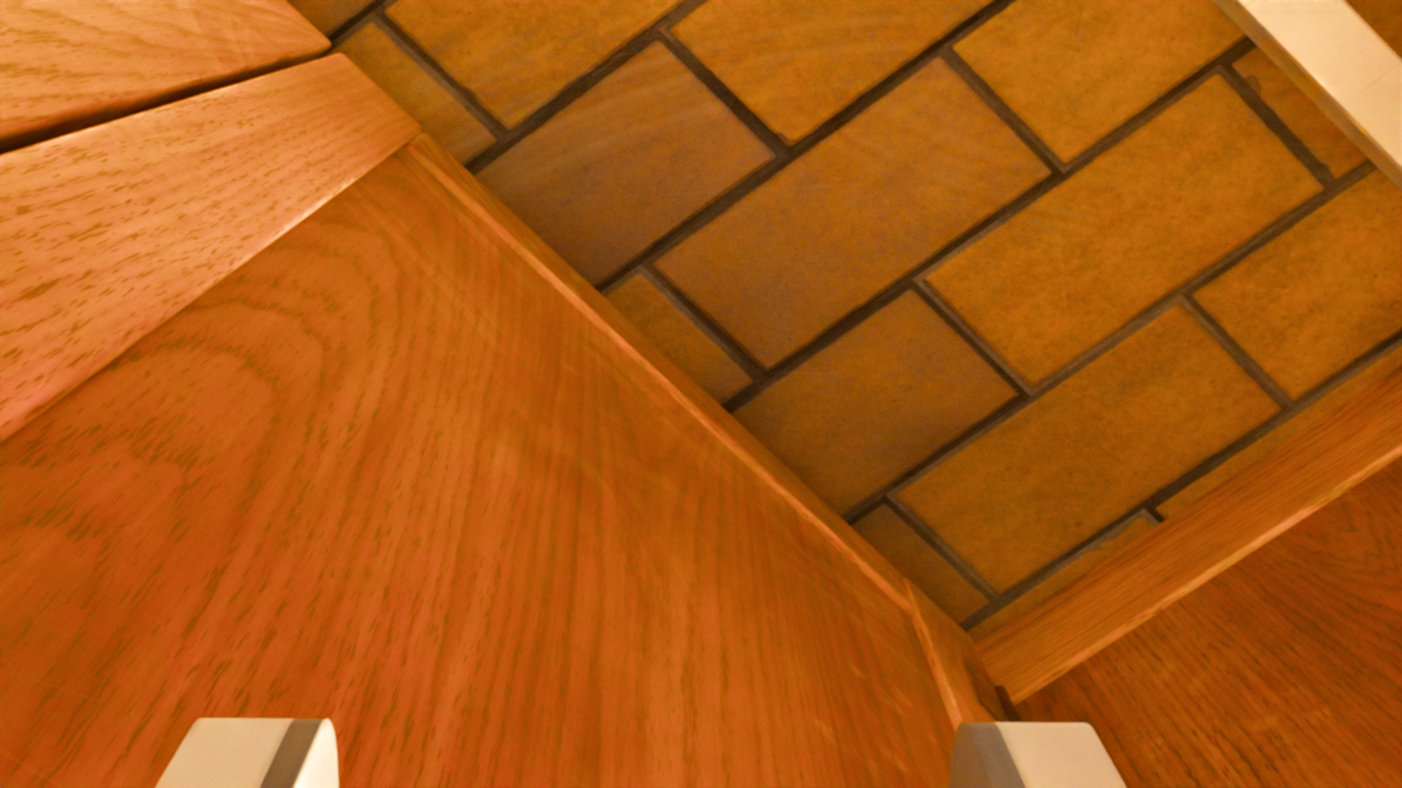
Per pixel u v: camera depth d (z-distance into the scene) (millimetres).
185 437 378
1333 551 905
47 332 352
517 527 506
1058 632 1011
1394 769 730
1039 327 1010
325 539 393
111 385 369
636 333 878
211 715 298
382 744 338
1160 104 974
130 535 325
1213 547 979
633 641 507
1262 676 850
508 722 393
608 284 997
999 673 1015
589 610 498
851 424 1025
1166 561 1000
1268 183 988
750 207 985
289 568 367
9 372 326
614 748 431
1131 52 965
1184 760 832
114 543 318
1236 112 976
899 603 883
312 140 658
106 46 543
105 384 367
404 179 758
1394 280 1007
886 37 959
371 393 498
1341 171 987
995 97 970
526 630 447
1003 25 959
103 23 560
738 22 955
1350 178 988
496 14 951
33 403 325
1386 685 782
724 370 1013
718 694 531
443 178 815
